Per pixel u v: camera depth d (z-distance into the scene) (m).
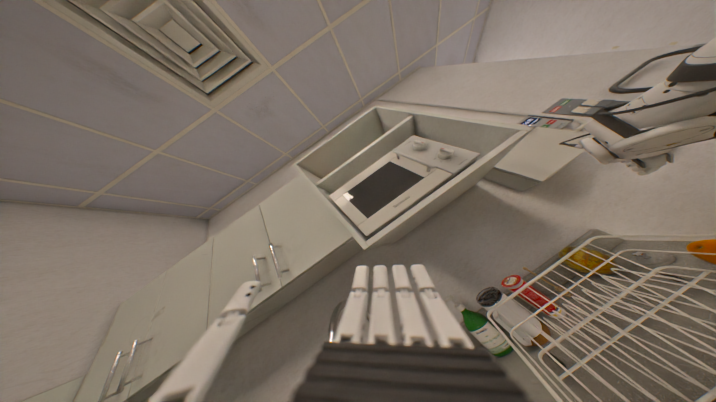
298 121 1.308
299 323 0.663
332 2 0.894
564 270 0.437
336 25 0.978
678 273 0.287
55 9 0.543
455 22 1.404
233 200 1.549
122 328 0.642
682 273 0.283
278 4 0.796
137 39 0.671
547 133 0.575
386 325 0.080
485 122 0.397
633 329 0.259
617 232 0.451
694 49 0.597
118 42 0.647
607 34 1.199
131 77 0.725
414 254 0.633
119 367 0.528
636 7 1.049
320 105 1.307
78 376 0.567
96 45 0.628
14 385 0.495
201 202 1.383
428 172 0.391
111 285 0.795
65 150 0.779
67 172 0.836
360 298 0.105
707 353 0.186
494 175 0.626
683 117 0.192
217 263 0.630
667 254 0.322
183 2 0.668
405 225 0.412
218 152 1.157
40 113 0.670
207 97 0.917
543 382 0.187
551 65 0.898
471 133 0.448
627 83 0.672
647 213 0.449
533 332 0.337
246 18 0.775
